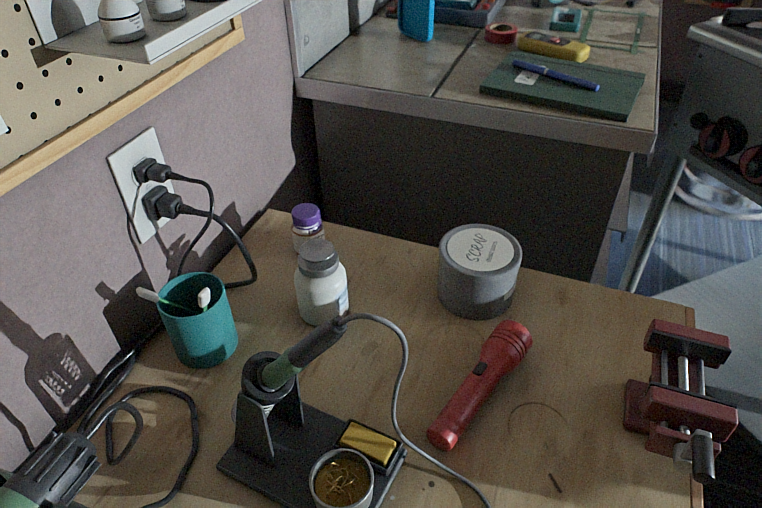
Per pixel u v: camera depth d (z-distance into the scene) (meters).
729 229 2.003
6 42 0.417
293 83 0.879
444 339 0.663
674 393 0.487
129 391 0.613
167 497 0.510
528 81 0.822
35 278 0.516
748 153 0.947
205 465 0.546
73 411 0.599
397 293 0.722
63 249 0.539
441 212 0.939
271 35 0.790
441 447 0.545
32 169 0.455
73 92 0.481
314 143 0.998
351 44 0.976
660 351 0.556
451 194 0.909
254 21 0.745
